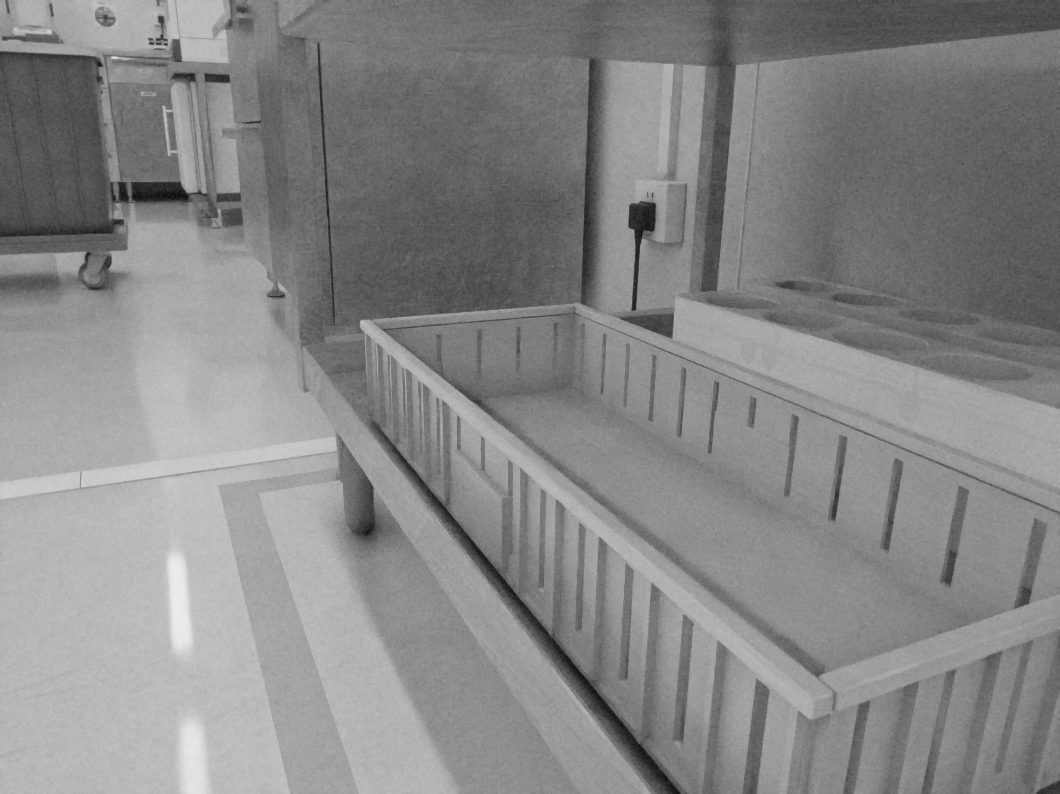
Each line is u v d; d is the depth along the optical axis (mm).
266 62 1401
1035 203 708
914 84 803
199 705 588
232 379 1371
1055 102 683
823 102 912
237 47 1739
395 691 606
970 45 745
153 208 4442
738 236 1069
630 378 643
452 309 1295
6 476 973
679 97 1144
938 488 393
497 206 1278
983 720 258
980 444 439
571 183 1322
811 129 933
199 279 2304
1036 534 417
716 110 906
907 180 823
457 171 1235
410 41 716
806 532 470
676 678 284
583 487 527
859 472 438
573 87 1276
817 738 227
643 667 297
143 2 5038
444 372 678
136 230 3433
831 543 458
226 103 3501
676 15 544
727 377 531
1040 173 701
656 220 1176
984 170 747
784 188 983
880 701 236
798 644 365
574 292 1381
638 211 1168
